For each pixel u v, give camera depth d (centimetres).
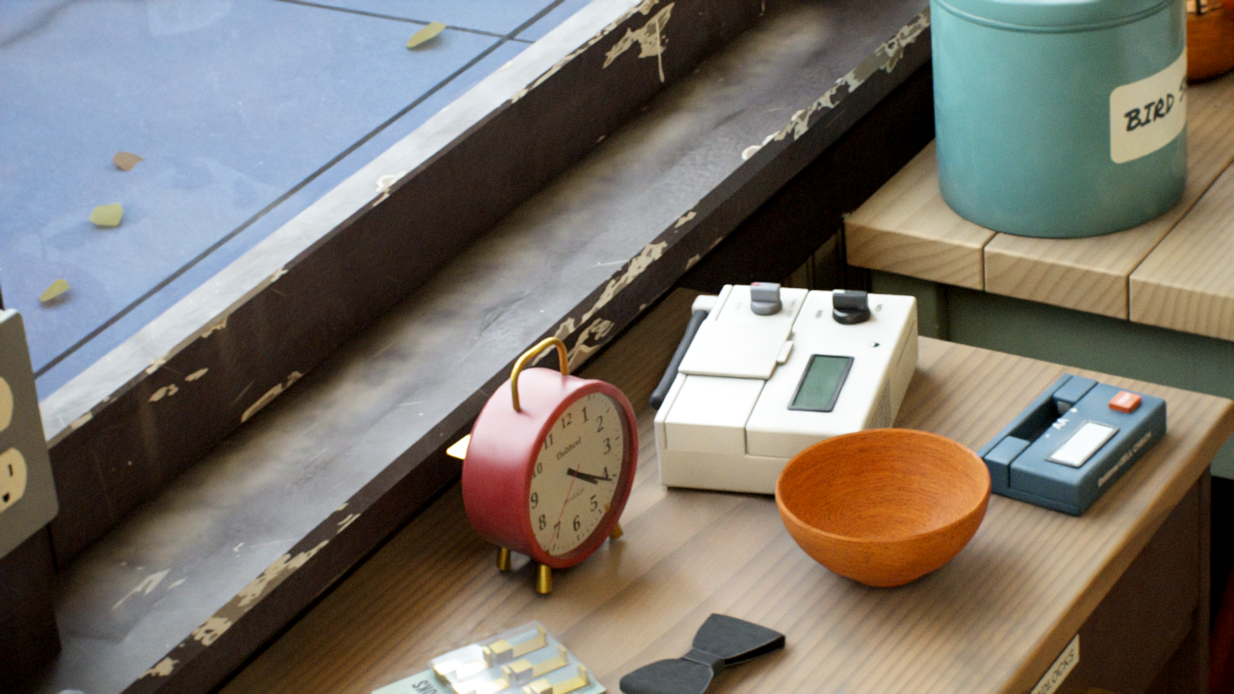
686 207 210.2
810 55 229.5
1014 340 225.6
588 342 200.5
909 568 180.3
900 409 201.6
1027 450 191.5
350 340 198.2
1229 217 220.3
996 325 225.8
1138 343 220.4
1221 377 218.1
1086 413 194.6
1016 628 179.8
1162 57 216.0
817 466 188.3
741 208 214.7
